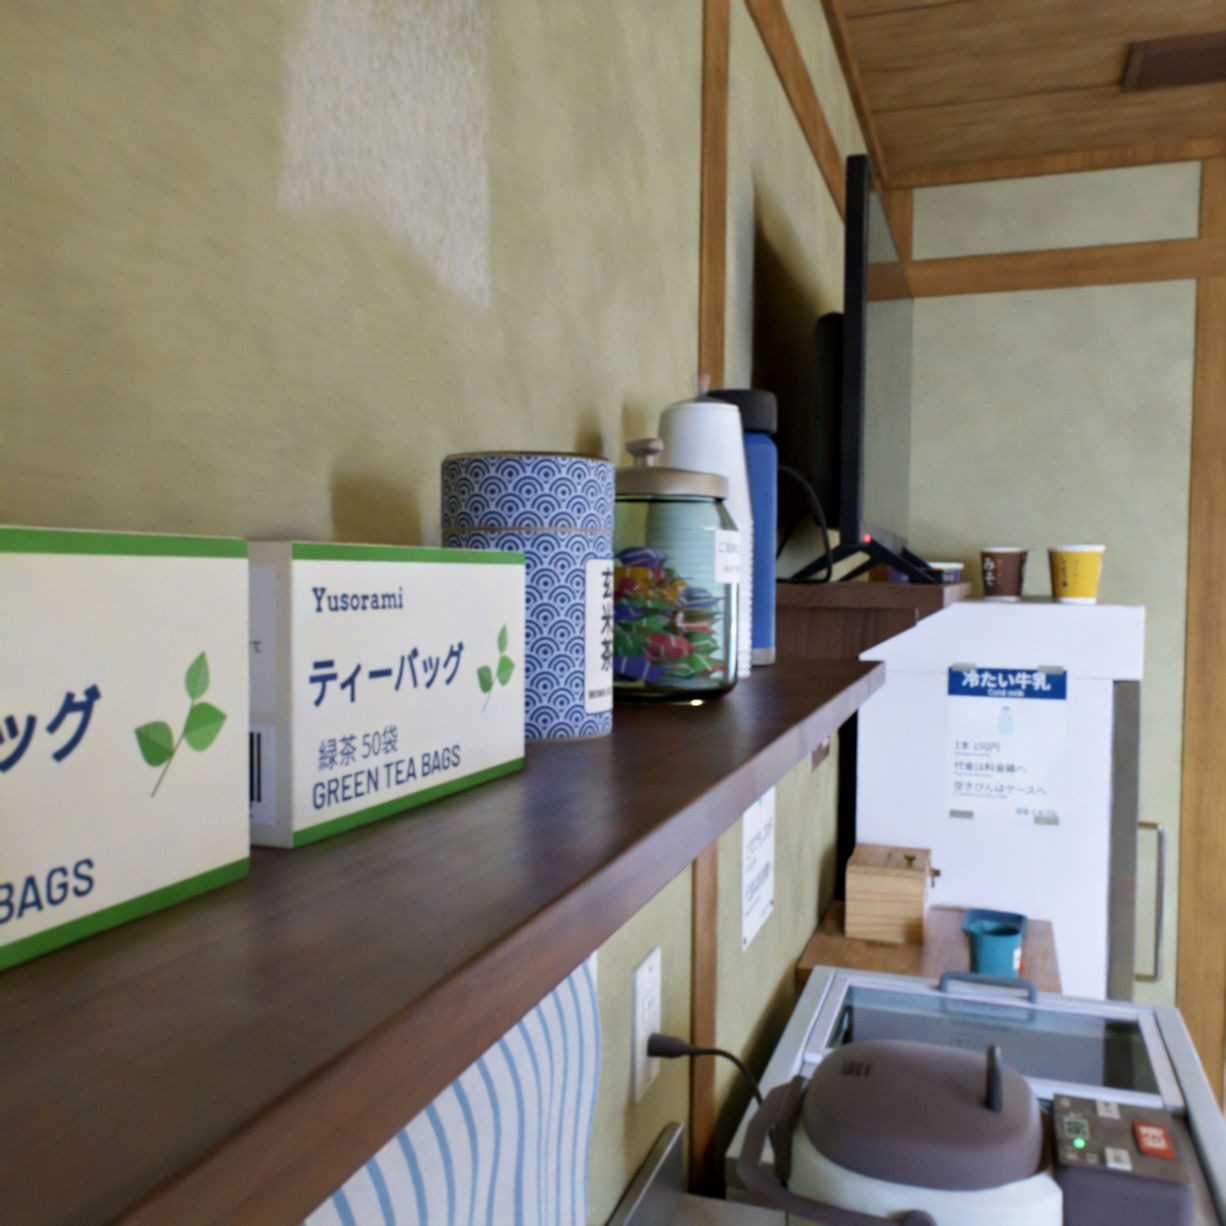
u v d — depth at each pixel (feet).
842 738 7.910
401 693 1.119
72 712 0.718
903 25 6.812
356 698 1.049
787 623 3.959
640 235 3.323
